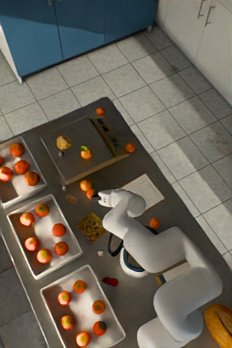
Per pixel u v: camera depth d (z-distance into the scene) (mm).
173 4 2924
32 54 2839
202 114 2892
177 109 2918
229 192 2558
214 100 2961
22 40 2688
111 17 2941
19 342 2102
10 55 2788
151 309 1360
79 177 1600
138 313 1353
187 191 2563
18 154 1645
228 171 2640
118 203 1145
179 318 803
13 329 2135
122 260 1355
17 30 2599
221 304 1368
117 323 1331
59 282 1394
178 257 881
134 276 1358
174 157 2699
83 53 3200
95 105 1833
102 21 2927
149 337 934
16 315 2172
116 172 1644
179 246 877
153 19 3203
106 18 2923
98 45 3119
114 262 1445
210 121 2859
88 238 1487
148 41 3297
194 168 2653
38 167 1602
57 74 3108
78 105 2943
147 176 1629
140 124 2848
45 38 2778
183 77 3084
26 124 2853
